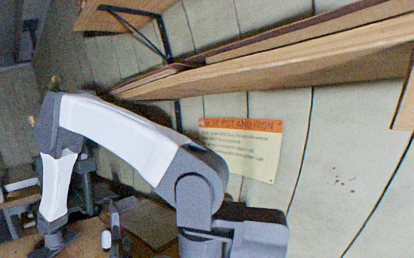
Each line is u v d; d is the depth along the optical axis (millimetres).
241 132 246
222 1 130
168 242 419
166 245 412
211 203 111
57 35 1034
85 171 627
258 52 72
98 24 382
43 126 283
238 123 246
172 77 203
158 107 510
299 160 127
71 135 298
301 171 127
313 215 111
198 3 178
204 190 112
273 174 189
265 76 90
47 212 449
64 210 459
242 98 212
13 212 1339
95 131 218
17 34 2062
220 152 326
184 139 143
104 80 769
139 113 625
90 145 1251
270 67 65
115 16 333
